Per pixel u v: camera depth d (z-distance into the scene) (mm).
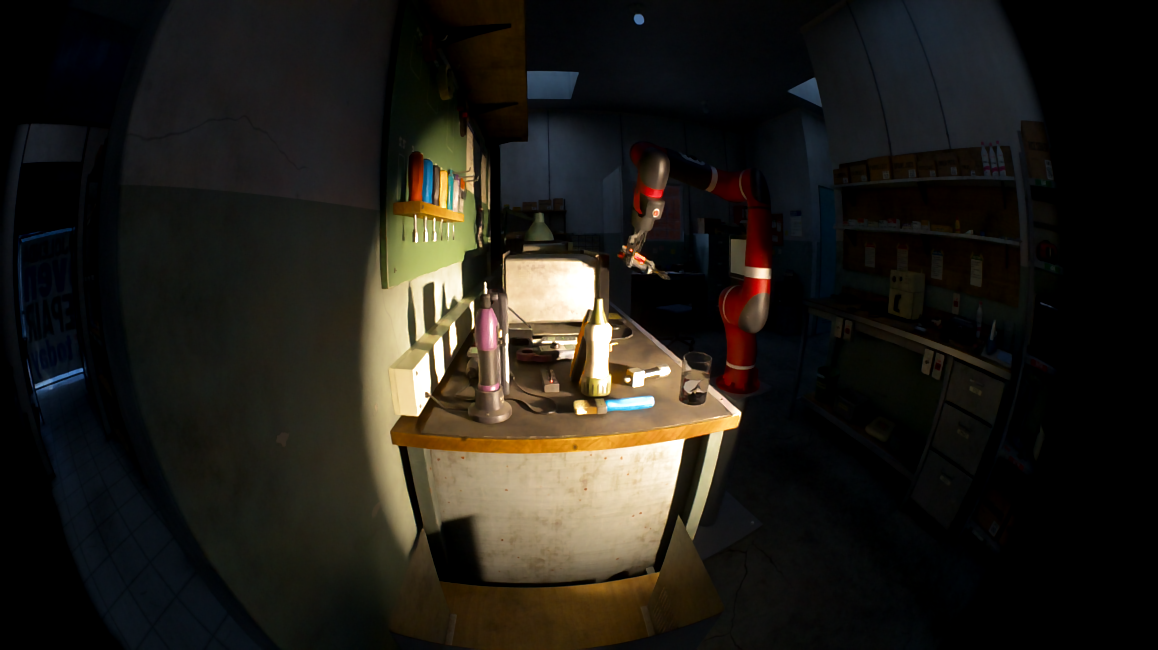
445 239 1145
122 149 70
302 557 262
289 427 319
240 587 130
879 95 1151
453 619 519
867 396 1542
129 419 92
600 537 740
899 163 1044
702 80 3772
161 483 97
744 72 3220
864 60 1187
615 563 753
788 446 1721
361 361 551
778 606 614
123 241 87
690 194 5672
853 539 677
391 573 503
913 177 922
